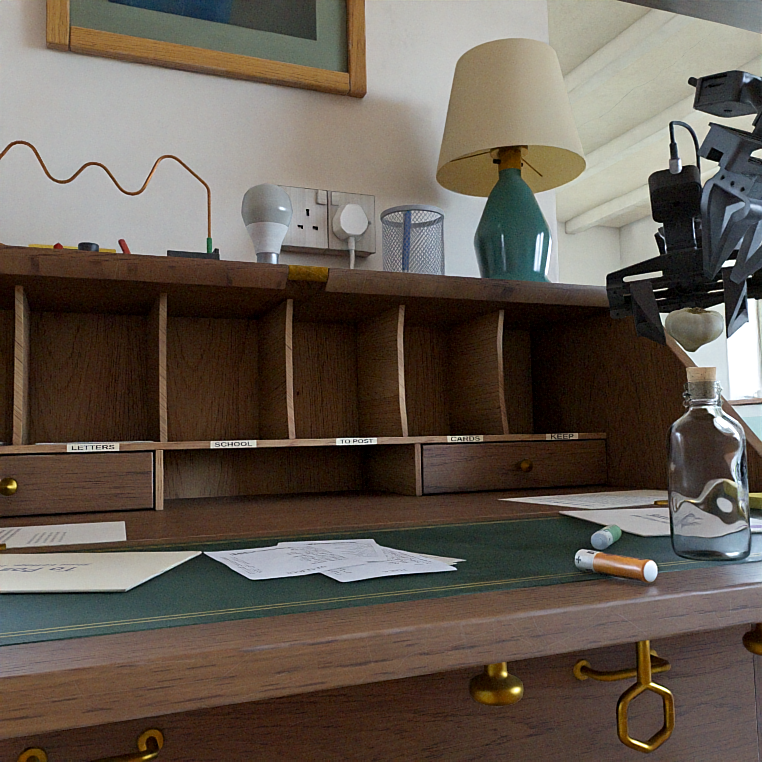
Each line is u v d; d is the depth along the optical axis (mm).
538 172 1140
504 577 359
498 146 972
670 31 2504
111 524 647
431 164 1189
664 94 3142
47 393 922
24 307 802
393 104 1172
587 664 668
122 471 783
